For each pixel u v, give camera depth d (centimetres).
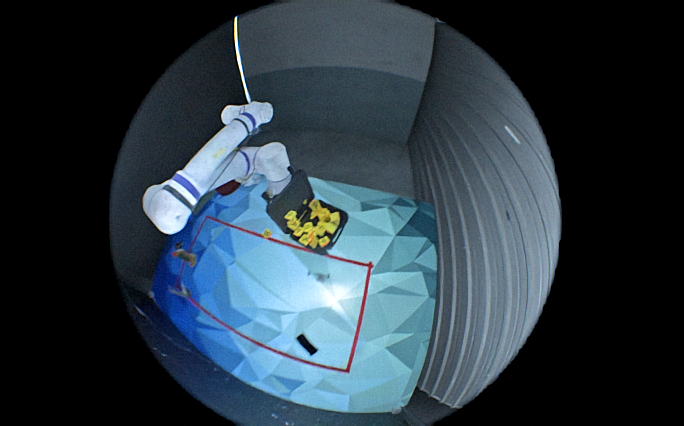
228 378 36.5
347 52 130.6
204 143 159.8
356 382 46.0
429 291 67.4
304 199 82.4
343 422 25.7
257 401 28.9
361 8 53.7
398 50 110.5
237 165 67.3
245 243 80.0
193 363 29.7
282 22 80.2
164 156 100.4
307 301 66.5
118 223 39.5
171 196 28.8
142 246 83.2
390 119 211.0
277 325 60.0
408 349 53.4
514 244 39.2
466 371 32.7
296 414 27.9
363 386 44.6
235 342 52.8
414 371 46.4
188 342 44.0
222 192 93.8
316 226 85.2
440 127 124.7
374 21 75.0
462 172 89.7
